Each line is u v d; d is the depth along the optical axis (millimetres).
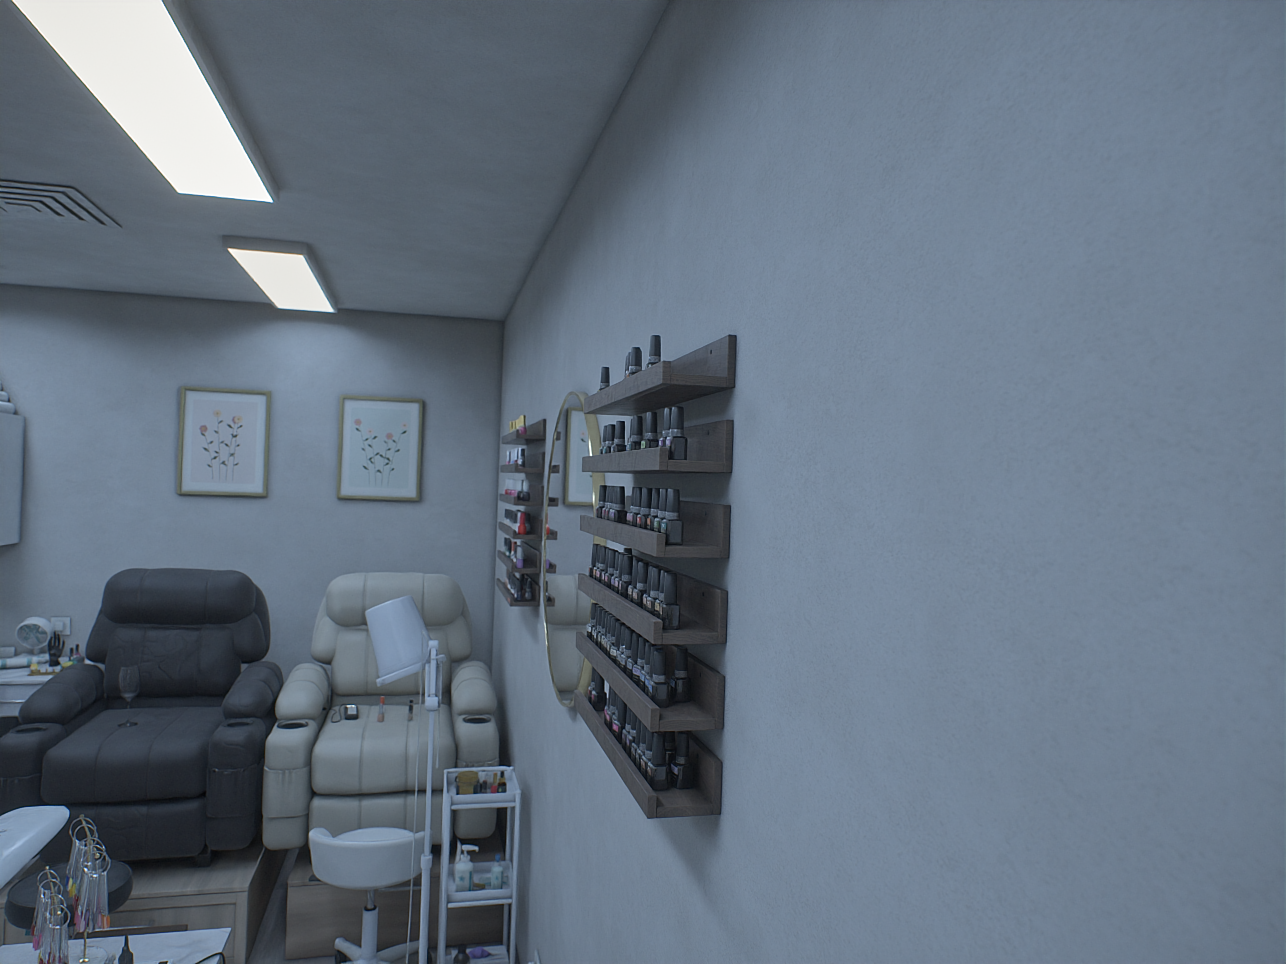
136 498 4348
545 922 2578
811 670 898
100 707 3701
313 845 2941
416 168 2444
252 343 4471
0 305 4214
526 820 3087
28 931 3071
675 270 1451
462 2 1581
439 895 3421
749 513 1084
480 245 3231
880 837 754
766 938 986
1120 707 502
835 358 870
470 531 4719
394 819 3378
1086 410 536
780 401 1001
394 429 4618
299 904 3304
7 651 4207
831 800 845
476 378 4727
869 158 816
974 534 641
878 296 790
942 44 704
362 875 2891
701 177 1328
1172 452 474
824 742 864
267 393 4466
